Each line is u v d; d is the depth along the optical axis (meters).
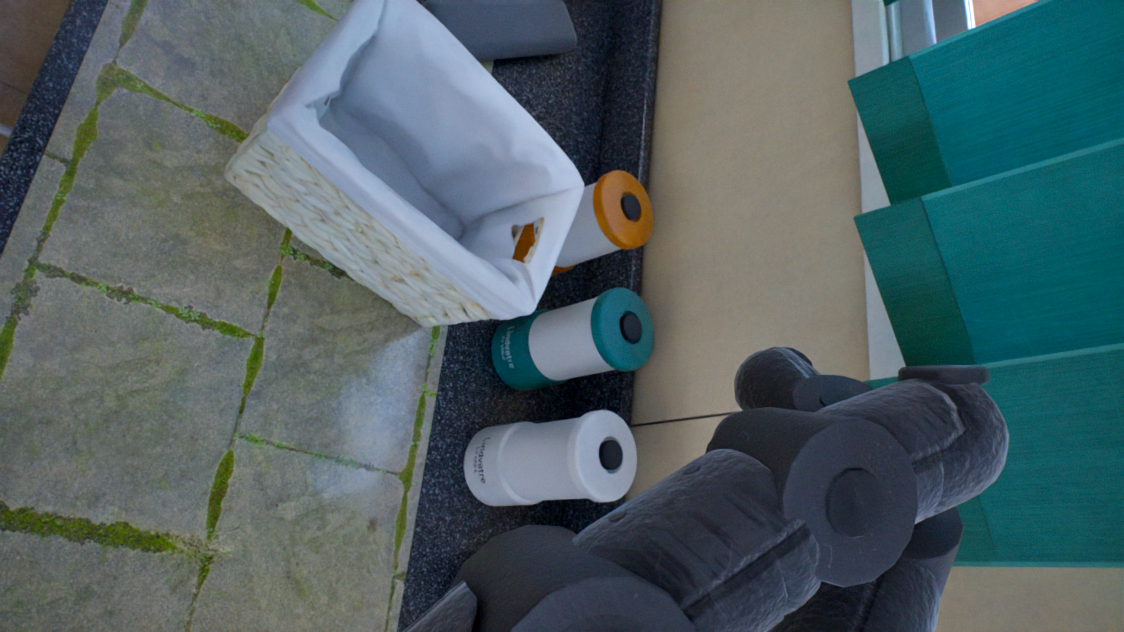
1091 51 0.463
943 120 0.528
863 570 0.084
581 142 0.908
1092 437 0.404
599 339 0.646
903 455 0.086
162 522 0.508
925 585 0.098
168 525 0.510
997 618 0.489
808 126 0.737
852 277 0.648
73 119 0.517
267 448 0.568
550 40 0.854
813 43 0.767
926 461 0.088
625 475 0.627
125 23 0.554
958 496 0.092
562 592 0.070
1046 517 0.430
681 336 0.763
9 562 0.445
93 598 0.472
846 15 0.749
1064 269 0.448
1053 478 0.423
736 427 0.096
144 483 0.505
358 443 0.622
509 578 0.078
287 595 0.557
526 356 0.709
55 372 0.481
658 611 0.073
